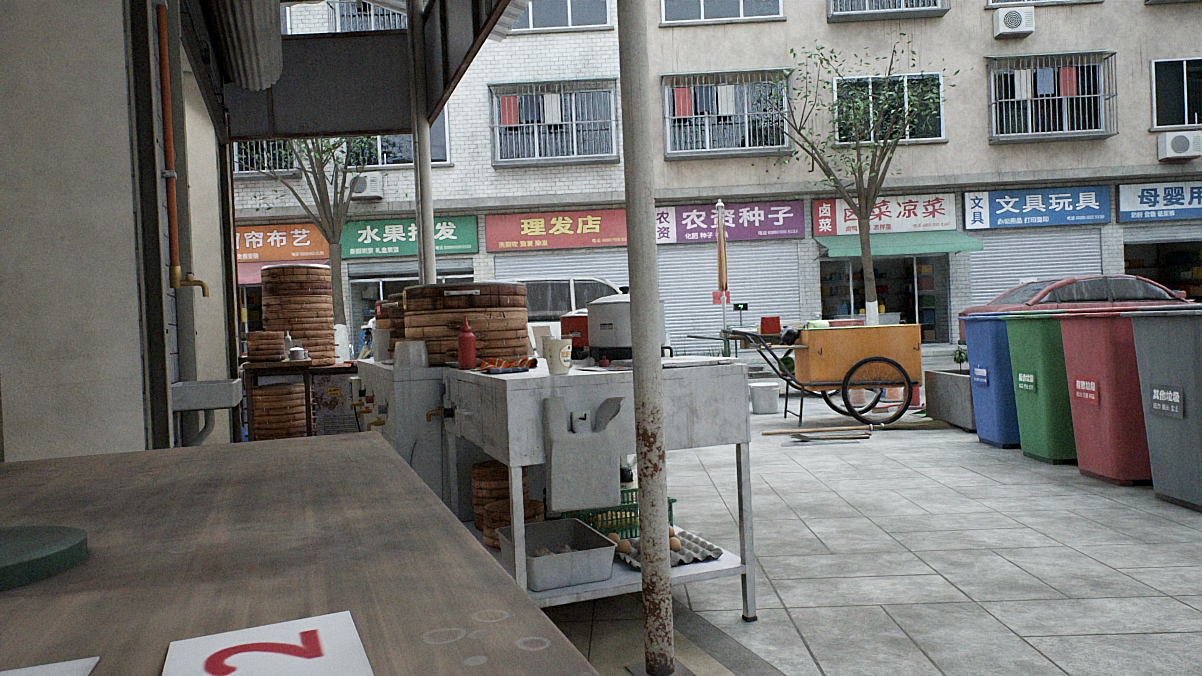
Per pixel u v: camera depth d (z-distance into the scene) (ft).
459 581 1.059
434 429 10.350
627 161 6.827
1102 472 13.701
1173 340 11.623
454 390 9.538
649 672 6.872
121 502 1.712
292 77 19.443
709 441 7.866
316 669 0.789
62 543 1.215
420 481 1.796
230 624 0.938
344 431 20.193
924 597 8.513
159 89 8.944
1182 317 11.392
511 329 9.773
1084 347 13.860
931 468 15.551
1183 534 10.455
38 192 6.979
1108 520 11.269
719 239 30.467
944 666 6.839
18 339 6.922
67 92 7.059
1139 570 9.111
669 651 6.852
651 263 6.813
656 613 6.822
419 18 18.316
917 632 7.589
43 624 0.970
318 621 0.922
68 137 7.059
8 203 6.904
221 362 15.957
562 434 7.144
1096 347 13.511
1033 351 15.589
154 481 1.959
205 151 15.882
